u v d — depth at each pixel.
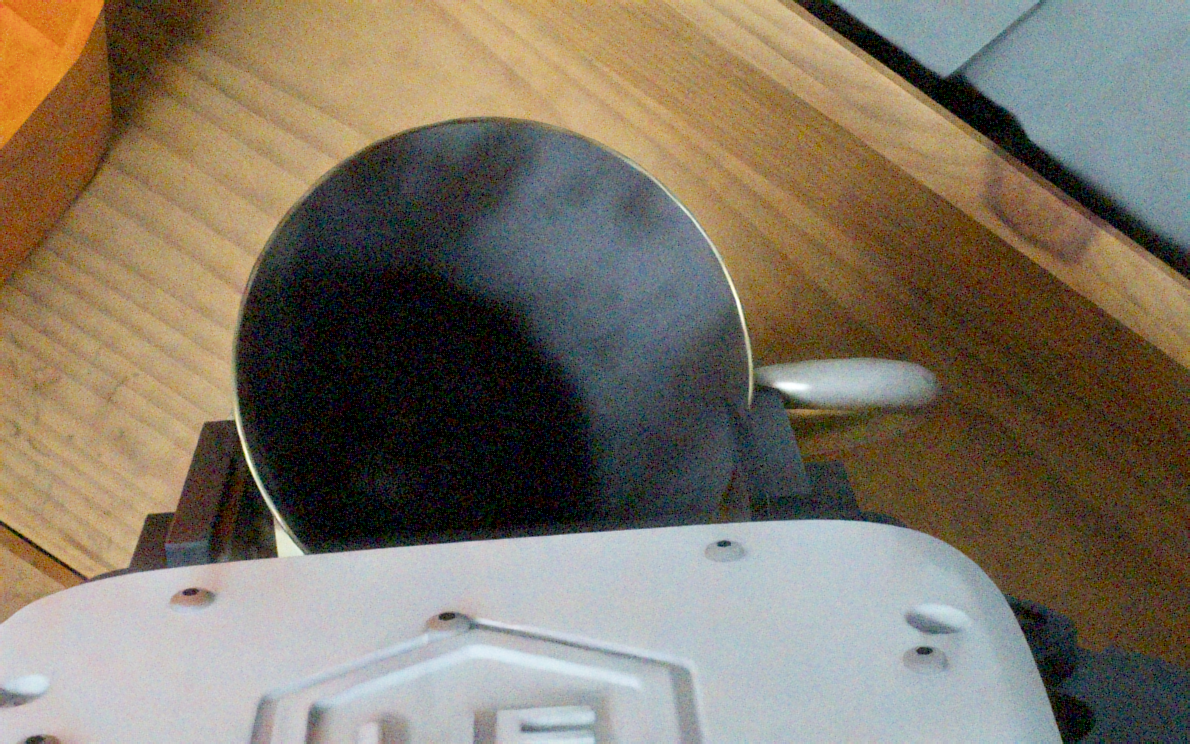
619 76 0.433
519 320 0.343
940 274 0.427
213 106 0.420
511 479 0.376
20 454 0.404
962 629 0.200
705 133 0.433
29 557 0.402
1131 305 0.396
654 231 0.291
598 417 0.334
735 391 0.284
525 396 0.362
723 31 0.390
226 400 0.412
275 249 0.275
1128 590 0.440
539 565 0.214
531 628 0.202
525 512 0.361
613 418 0.328
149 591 0.216
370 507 0.403
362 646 0.201
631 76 0.430
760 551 0.215
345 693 0.194
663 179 0.435
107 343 0.410
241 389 0.272
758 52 0.391
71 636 0.209
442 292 0.341
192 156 0.418
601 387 0.331
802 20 0.392
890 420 0.303
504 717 0.187
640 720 0.188
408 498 0.405
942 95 0.439
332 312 0.329
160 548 0.272
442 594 0.210
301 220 0.278
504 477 0.380
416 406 0.397
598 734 0.186
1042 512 0.439
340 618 0.207
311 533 0.312
